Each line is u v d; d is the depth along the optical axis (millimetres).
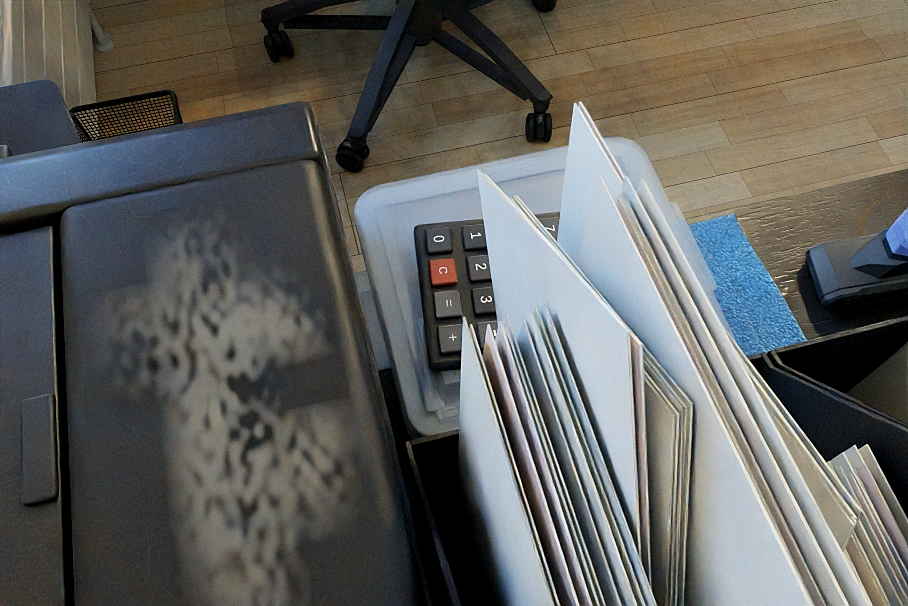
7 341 347
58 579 301
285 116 401
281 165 385
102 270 355
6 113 596
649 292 226
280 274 355
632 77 1754
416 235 492
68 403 329
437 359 451
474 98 1723
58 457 324
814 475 253
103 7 1847
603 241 255
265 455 316
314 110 1704
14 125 595
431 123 1689
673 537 234
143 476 312
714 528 219
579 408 255
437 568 344
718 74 1760
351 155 1575
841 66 1773
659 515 237
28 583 300
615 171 284
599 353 233
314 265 357
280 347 338
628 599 231
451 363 451
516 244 306
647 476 225
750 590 205
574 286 243
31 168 385
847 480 332
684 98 1726
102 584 292
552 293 270
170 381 330
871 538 323
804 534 191
